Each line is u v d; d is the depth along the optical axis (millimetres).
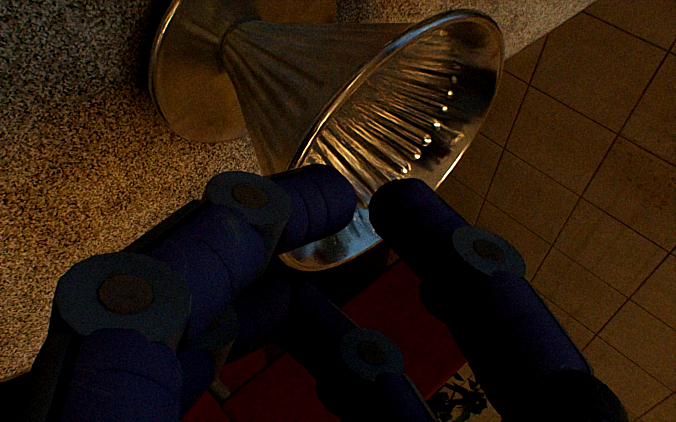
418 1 353
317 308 176
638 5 758
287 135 200
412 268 156
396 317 839
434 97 265
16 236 261
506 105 1011
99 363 88
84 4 214
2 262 265
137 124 266
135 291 100
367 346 169
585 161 956
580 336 1218
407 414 155
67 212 271
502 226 1201
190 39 244
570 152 967
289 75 212
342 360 163
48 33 212
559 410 115
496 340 129
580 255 1085
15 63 211
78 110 240
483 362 130
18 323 297
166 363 94
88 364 87
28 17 204
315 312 175
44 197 257
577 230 1055
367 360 165
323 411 766
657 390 1141
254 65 234
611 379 1223
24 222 259
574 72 879
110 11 222
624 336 1122
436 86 260
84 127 248
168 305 101
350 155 280
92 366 87
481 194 1193
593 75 859
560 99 923
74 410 81
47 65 219
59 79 226
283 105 206
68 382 85
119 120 258
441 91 260
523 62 936
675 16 734
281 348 1462
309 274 1298
